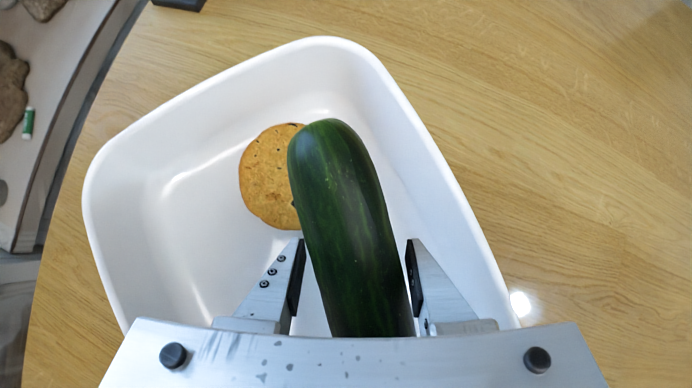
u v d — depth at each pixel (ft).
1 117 0.981
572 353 0.168
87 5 1.139
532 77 0.840
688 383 0.765
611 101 0.861
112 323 0.676
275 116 0.724
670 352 0.773
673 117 0.888
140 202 0.656
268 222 0.689
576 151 0.823
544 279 0.769
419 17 0.834
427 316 0.300
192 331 0.195
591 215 0.803
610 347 0.760
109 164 0.545
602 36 0.897
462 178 0.784
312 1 0.818
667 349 0.774
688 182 0.860
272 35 0.796
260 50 0.789
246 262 0.699
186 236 0.695
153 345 0.181
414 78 0.808
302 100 0.724
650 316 0.782
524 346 0.179
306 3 0.816
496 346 0.182
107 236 0.536
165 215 0.695
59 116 1.101
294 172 0.360
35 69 1.083
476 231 0.554
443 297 0.315
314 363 0.179
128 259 0.568
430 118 0.797
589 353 0.165
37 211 1.109
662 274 0.804
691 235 0.834
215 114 0.629
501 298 0.548
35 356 0.636
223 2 0.801
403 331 0.359
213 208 0.708
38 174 1.069
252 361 0.179
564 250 0.783
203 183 0.713
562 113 0.835
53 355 0.643
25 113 1.011
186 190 0.708
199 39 0.782
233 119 0.674
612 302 0.777
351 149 0.343
